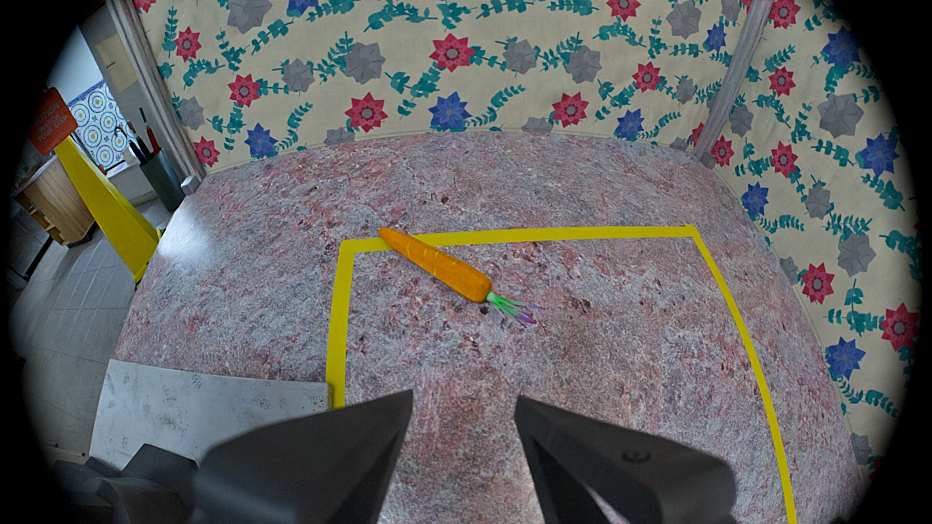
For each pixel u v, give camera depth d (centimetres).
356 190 40.8
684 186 45.3
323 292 31.2
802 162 26.9
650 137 51.7
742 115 38.1
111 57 67.6
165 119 31.2
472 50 38.0
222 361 25.6
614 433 6.0
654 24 31.9
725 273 33.9
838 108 16.6
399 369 26.8
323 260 33.7
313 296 30.9
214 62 29.4
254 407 22.2
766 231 38.4
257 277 32.1
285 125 43.2
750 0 22.1
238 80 33.7
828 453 15.8
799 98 23.3
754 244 38.0
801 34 17.4
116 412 17.8
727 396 23.8
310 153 47.3
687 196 43.6
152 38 20.6
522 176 43.0
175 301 29.3
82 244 145.5
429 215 37.9
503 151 46.8
